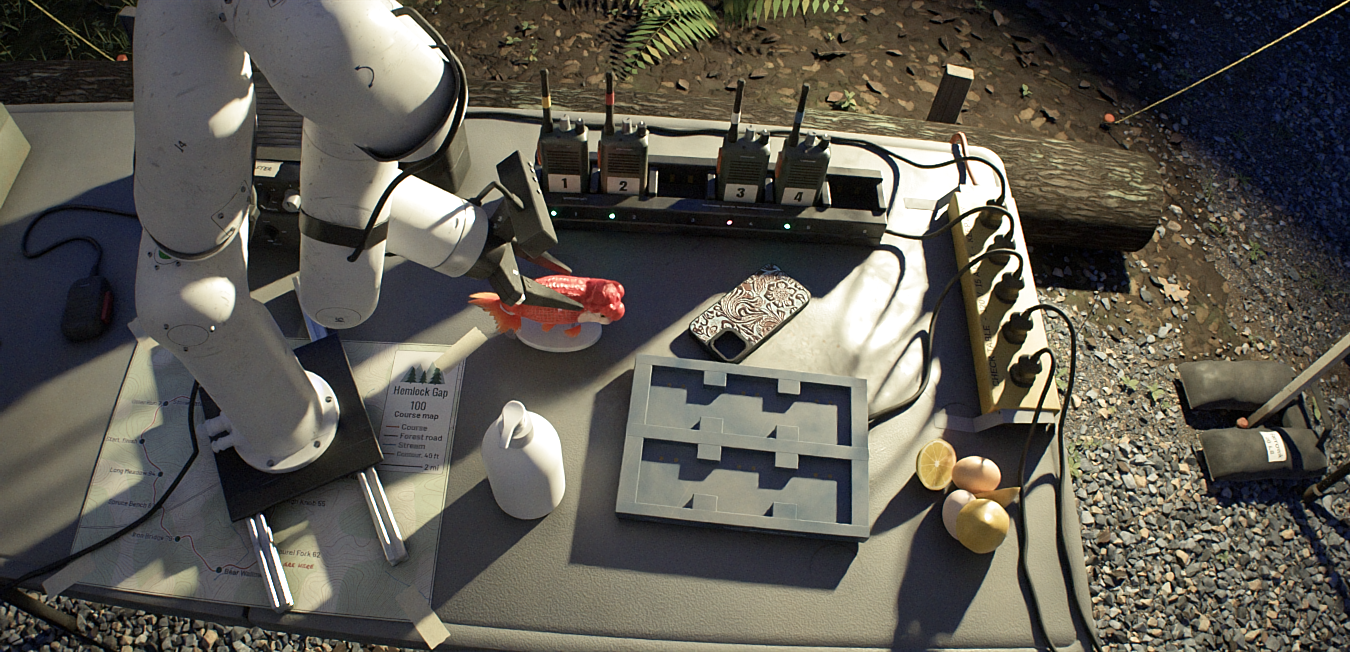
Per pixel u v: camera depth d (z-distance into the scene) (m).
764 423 0.965
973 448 0.972
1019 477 0.939
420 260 0.812
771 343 1.035
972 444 0.975
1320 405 1.736
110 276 1.043
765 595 0.873
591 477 0.934
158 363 0.977
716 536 0.905
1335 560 1.674
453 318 1.033
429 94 0.560
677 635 0.847
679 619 0.856
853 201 1.133
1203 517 1.728
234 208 0.601
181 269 0.644
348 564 0.865
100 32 2.417
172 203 0.561
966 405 1.002
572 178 1.068
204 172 0.546
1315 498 1.724
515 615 0.850
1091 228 1.933
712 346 1.013
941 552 0.904
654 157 1.102
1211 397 1.816
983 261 1.073
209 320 0.660
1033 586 0.879
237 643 1.502
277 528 0.880
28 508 0.868
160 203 0.561
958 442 0.975
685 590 0.872
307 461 0.887
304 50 0.458
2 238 1.070
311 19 0.456
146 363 0.976
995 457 0.967
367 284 0.754
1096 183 1.893
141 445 0.919
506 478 0.815
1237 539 1.703
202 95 0.508
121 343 0.991
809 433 0.960
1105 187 1.894
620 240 1.106
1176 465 1.788
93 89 1.884
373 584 0.856
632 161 1.039
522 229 0.806
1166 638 1.580
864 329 1.052
